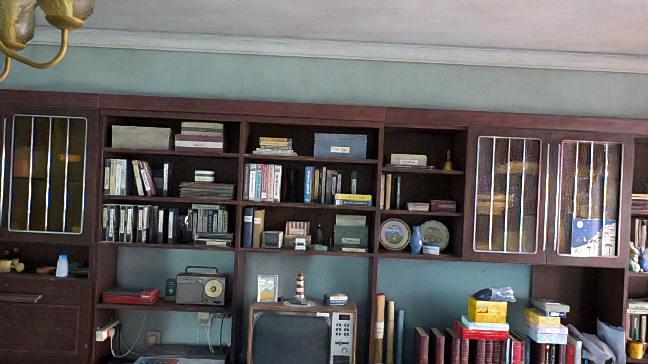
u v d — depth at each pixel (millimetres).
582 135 2795
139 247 3063
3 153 2724
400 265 3078
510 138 2784
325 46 3035
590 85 3096
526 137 2791
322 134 2826
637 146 3079
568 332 3072
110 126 2868
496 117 2787
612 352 2823
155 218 2996
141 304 2824
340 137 2824
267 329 2654
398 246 2972
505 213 2790
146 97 2761
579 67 3080
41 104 2755
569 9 2343
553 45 2910
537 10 2374
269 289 2758
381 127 2789
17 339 2756
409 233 2990
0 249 3033
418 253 2857
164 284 3064
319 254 2799
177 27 2890
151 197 2789
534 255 2791
